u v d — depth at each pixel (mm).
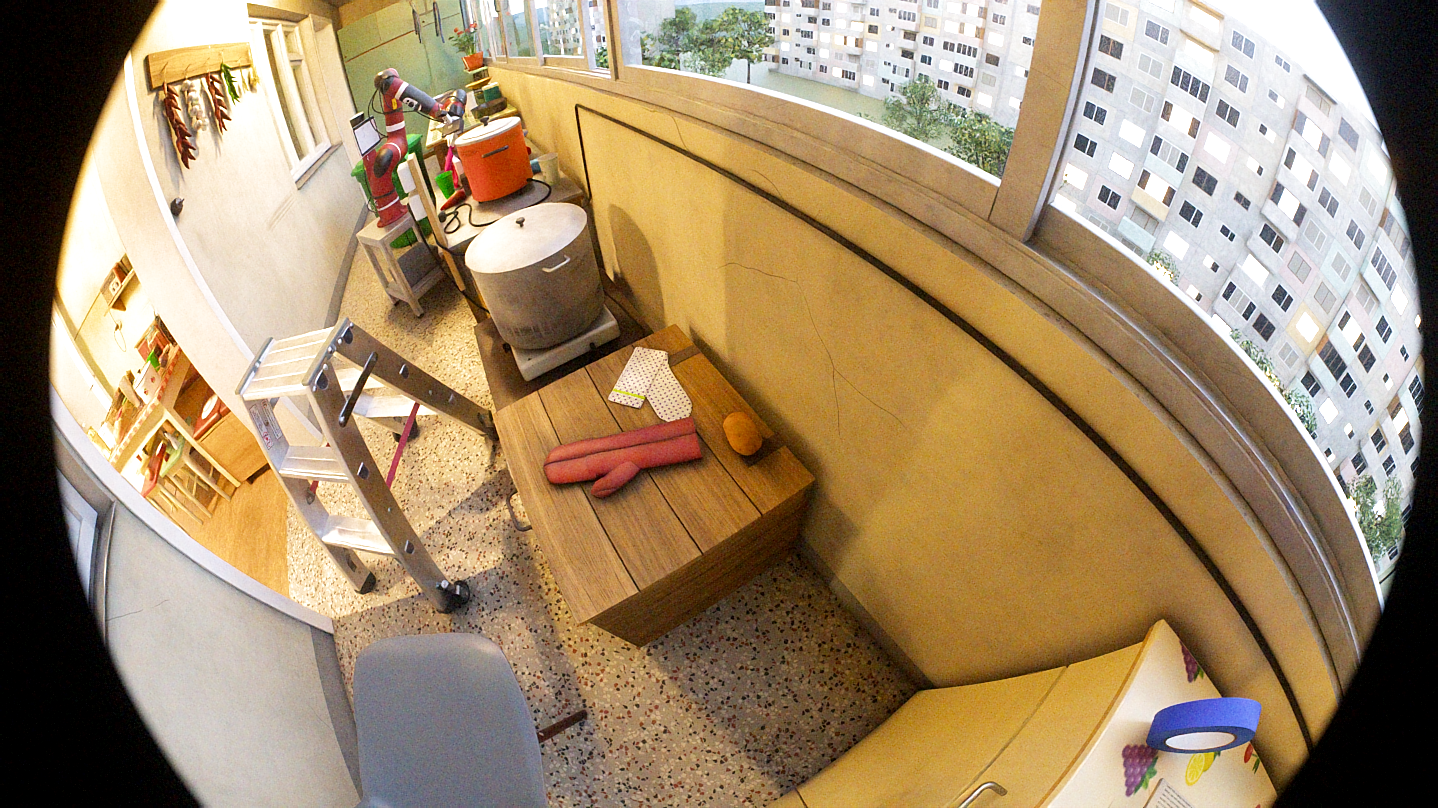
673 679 921
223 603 404
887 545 717
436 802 366
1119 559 298
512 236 921
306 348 671
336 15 2116
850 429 664
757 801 693
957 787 301
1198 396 207
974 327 384
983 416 418
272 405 705
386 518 785
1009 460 406
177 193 433
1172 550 235
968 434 449
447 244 1155
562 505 732
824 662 945
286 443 731
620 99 810
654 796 696
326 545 819
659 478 773
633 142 858
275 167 1269
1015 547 438
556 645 962
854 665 933
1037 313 314
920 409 505
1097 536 321
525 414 869
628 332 1235
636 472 763
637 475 777
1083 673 315
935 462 519
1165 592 244
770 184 552
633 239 1152
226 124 692
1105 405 280
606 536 696
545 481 764
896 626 827
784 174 518
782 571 1123
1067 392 314
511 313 954
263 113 1046
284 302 1314
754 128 547
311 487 805
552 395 903
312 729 456
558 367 1149
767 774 745
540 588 1070
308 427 1274
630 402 884
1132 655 252
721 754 785
